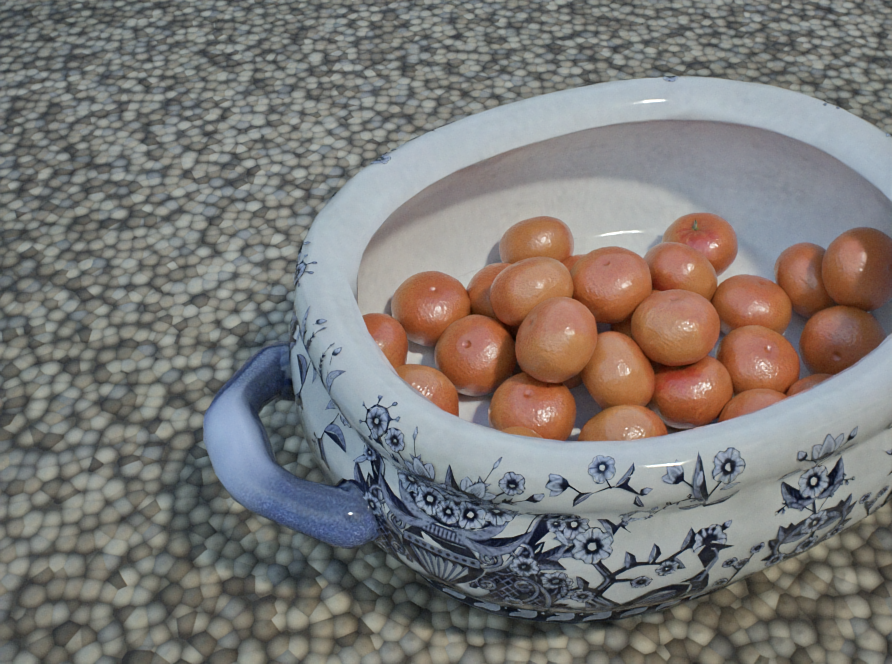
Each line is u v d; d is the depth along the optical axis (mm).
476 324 734
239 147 1053
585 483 509
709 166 848
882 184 699
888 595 665
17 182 1016
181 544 704
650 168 856
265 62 1177
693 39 1196
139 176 1019
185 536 709
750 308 750
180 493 735
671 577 555
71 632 657
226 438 595
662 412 701
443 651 642
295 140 1060
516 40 1203
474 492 524
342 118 1088
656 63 1158
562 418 684
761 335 725
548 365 667
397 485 562
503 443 523
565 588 552
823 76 1131
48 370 827
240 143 1058
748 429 525
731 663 633
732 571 569
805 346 739
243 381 637
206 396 803
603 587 552
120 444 769
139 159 1040
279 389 659
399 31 1224
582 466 510
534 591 557
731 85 767
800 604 661
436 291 762
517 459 514
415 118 1086
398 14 1255
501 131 740
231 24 1245
